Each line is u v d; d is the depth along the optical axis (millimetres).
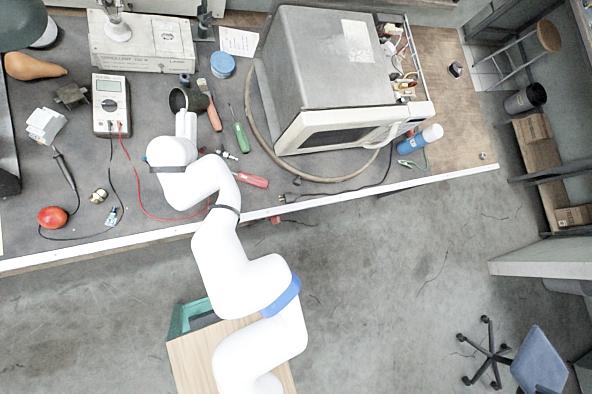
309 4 794
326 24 807
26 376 1344
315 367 1852
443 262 2391
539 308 2734
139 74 884
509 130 3017
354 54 826
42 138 739
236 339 495
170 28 853
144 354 1527
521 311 2637
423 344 2185
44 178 754
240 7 1045
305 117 718
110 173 811
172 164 576
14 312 1365
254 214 944
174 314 1296
